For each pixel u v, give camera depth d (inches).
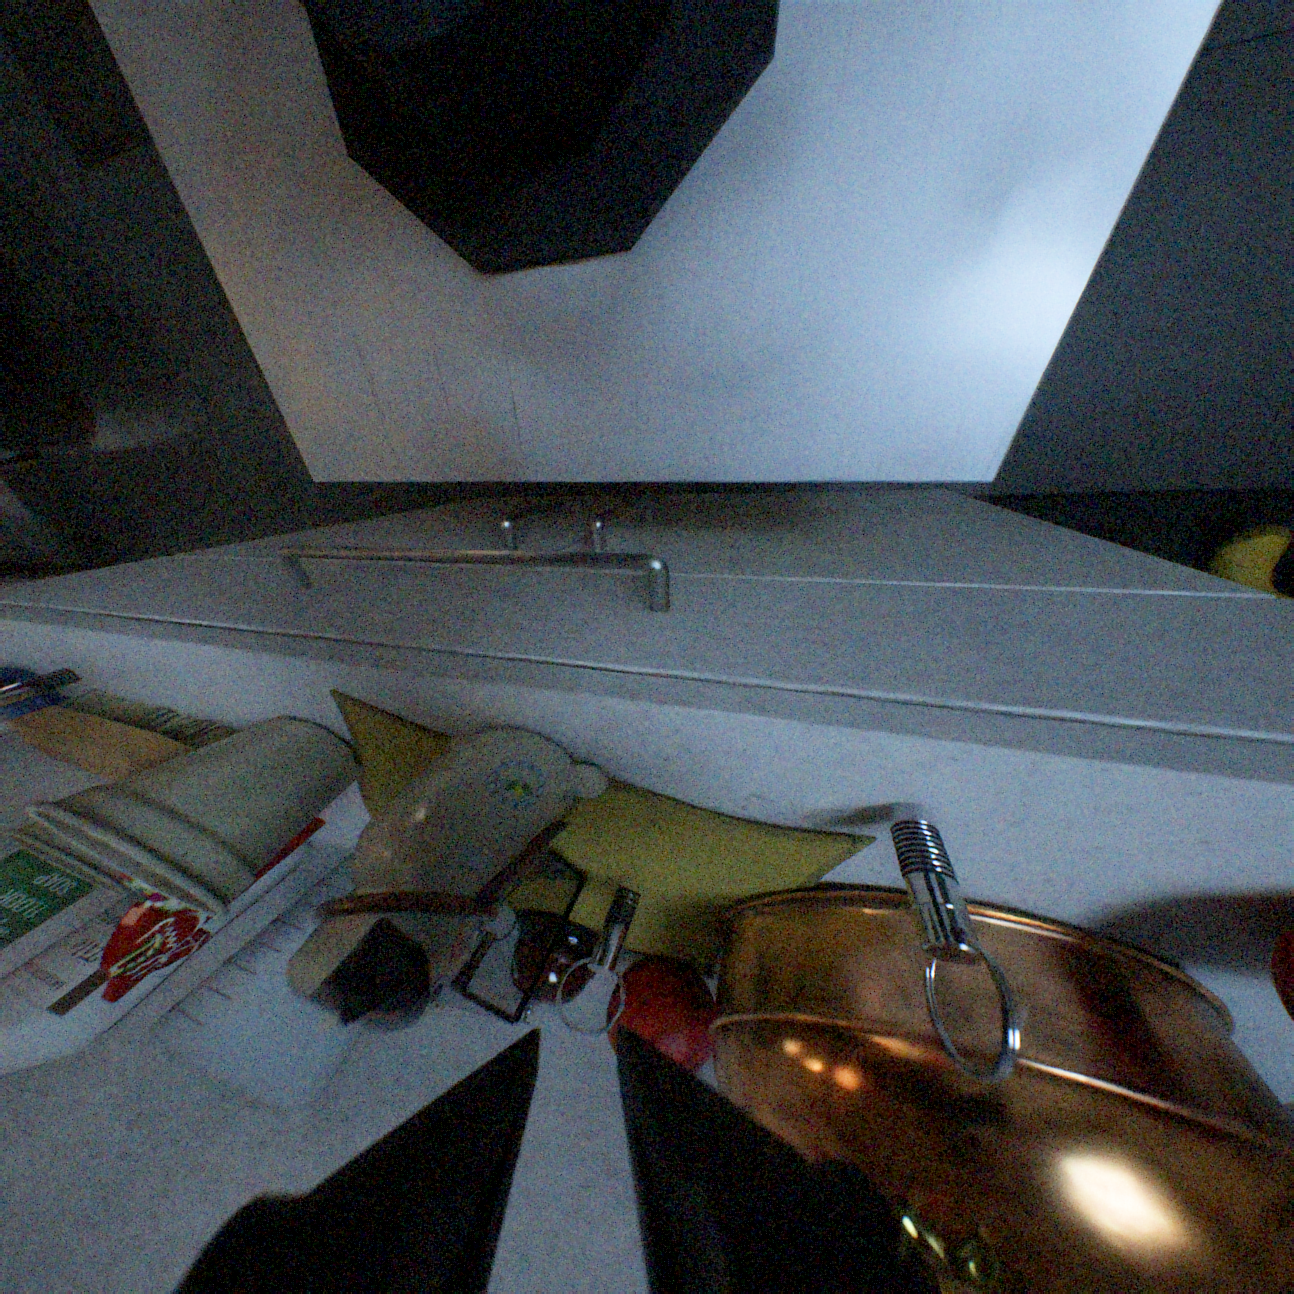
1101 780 4.51
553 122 6.90
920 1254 4.29
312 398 12.49
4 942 12.27
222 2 8.05
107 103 29.98
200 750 7.88
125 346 41.96
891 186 7.06
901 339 8.13
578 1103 11.28
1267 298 21.01
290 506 48.47
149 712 11.02
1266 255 20.30
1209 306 21.67
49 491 60.18
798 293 8.16
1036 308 7.40
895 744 5.00
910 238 7.34
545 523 21.21
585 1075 11.78
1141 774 4.33
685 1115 2.75
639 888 8.75
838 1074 5.17
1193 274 21.22
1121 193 6.47
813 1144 5.07
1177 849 4.75
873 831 6.03
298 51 8.15
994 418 8.42
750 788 6.24
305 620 9.59
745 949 7.37
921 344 8.09
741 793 6.37
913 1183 4.46
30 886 12.67
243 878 7.06
